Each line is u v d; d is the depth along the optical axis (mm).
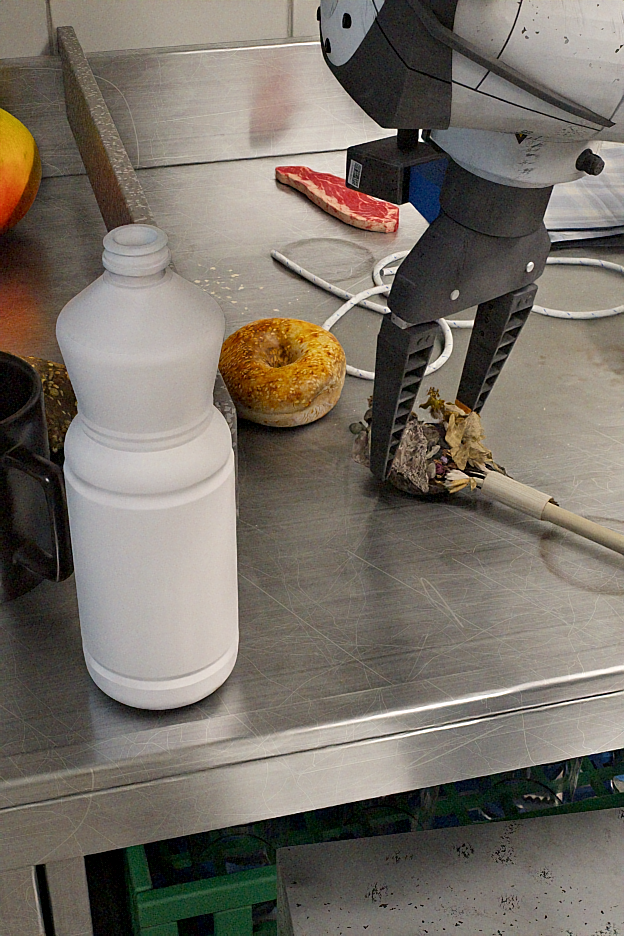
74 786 633
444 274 724
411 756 681
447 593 758
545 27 540
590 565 780
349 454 867
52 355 962
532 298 807
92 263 1077
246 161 1245
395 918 740
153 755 638
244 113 1224
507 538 799
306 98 1232
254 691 695
